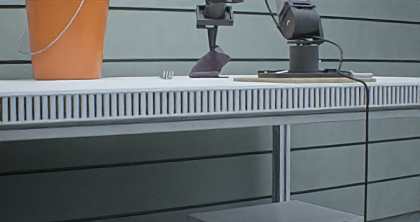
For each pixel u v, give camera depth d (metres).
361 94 1.359
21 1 2.120
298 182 2.746
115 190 2.331
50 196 2.208
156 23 2.378
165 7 2.393
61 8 1.816
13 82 1.695
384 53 2.965
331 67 2.806
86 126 1.118
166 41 2.403
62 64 1.843
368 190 2.958
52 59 1.842
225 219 1.956
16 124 1.069
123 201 2.349
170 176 2.440
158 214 2.423
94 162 2.285
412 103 1.435
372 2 2.913
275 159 2.550
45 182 2.197
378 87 1.386
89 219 2.300
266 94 1.244
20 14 2.121
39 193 2.188
